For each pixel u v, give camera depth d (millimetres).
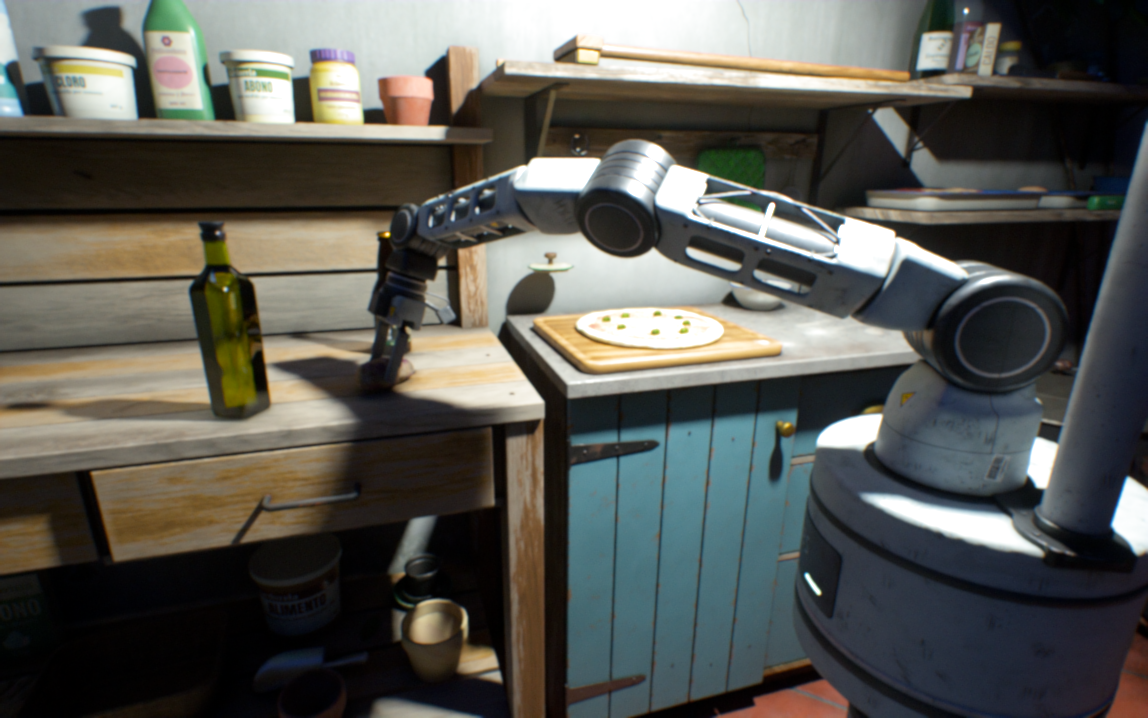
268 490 840
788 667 1411
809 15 1444
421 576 1378
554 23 1286
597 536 1117
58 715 1090
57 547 799
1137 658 1556
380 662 1243
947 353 619
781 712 1394
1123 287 493
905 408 684
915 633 627
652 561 1172
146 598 1394
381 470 879
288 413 874
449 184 1292
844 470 702
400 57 1222
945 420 634
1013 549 560
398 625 1344
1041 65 1664
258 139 1129
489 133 1126
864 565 659
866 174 1619
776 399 1144
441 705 1143
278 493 845
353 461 863
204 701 1081
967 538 576
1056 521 559
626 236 696
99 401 916
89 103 969
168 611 1418
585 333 1157
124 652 1193
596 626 1179
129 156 1116
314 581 1261
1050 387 1430
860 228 651
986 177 1737
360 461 866
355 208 1280
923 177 1675
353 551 1509
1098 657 589
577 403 1024
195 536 830
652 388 1027
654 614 1217
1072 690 597
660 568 1184
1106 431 518
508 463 945
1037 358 602
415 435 881
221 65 1140
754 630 1311
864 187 1629
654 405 1070
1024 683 594
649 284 1529
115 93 989
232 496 828
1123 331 497
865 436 794
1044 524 566
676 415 1089
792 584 1333
